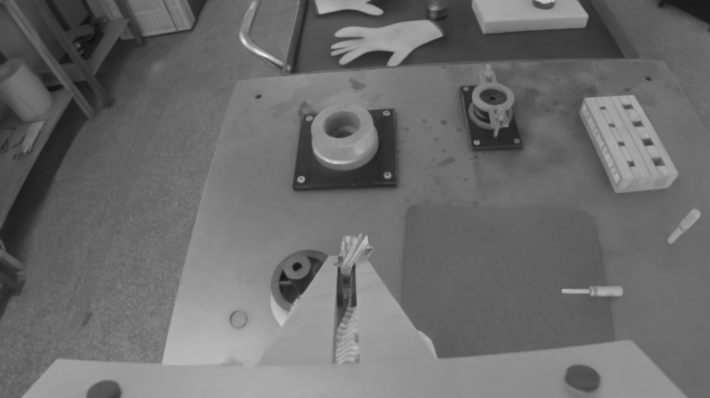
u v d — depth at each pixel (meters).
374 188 0.563
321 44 0.901
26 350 1.355
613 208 0.506
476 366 0.075
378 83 0.683
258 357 0.448
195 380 0.072
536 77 0.656
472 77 0.669
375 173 0.564
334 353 0.116
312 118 0.637
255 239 0.537
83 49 2.126
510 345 0.424
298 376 0.074
